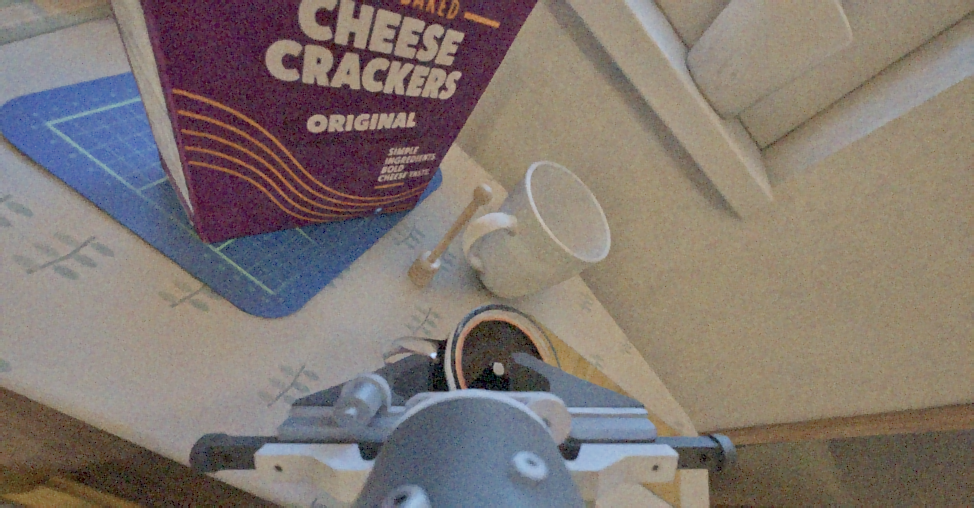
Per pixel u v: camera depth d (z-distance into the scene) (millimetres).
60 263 167
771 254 394
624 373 402
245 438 110
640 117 336
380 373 154
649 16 289
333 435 108
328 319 231
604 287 517
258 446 106
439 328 278
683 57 314
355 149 189
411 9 137
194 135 138
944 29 285
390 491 56
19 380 148
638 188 389
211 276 198
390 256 276
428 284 287
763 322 468
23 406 710
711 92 295
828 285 399
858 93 324
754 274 420
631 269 476
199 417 177
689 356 568
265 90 136
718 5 317
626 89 323
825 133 328
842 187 324
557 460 74
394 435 83
